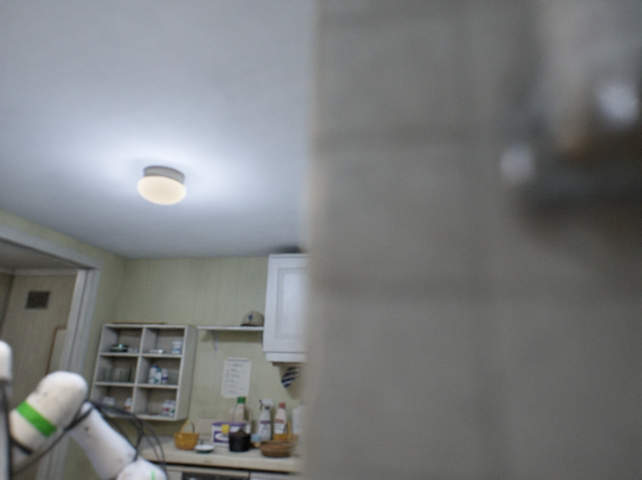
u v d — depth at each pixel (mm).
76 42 1101
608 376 229
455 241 265
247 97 1306
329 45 329
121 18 1019
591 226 253
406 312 258
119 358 3198
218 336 3107
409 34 318
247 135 1524
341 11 337
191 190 2028
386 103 304
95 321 3089
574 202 251
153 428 2999
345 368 255
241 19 1011
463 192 274
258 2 962
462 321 251
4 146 1660
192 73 1206
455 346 247
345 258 275
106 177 1913
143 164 1775
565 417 227
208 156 1688
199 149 1635
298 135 1513
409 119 297
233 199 2123
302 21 1011
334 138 304
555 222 258
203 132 1513
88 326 2996
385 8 329
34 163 1798
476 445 230
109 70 1204
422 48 312
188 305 3229
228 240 2835
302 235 2674
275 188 1974
